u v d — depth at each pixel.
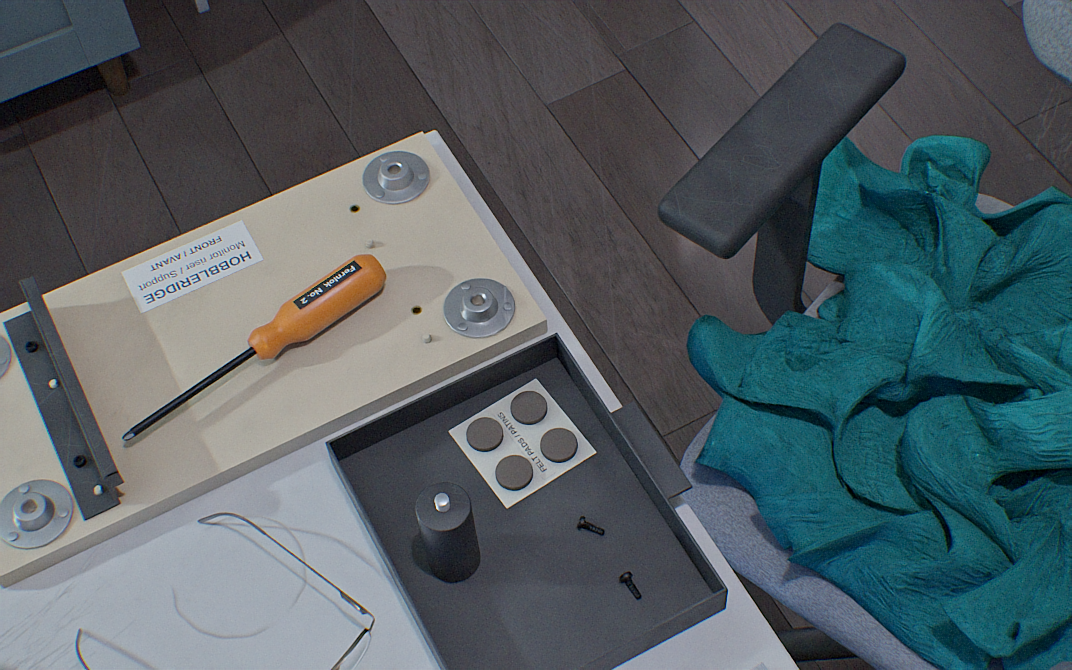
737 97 2.065
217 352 1.013
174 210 2.010
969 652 1.117
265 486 0.973
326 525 0.955
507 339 1.009
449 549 0.889
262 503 0.966
